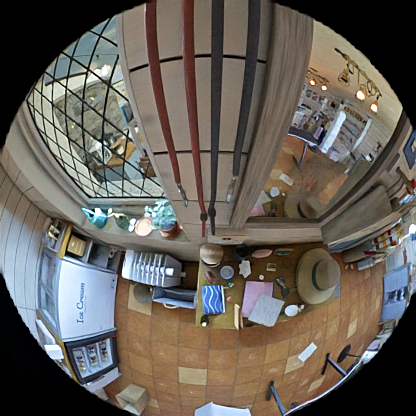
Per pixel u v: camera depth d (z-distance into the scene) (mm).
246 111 97
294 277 579
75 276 583
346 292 981
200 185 201
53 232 456
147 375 518
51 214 554
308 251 648
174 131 168
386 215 124
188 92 83
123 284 1185
